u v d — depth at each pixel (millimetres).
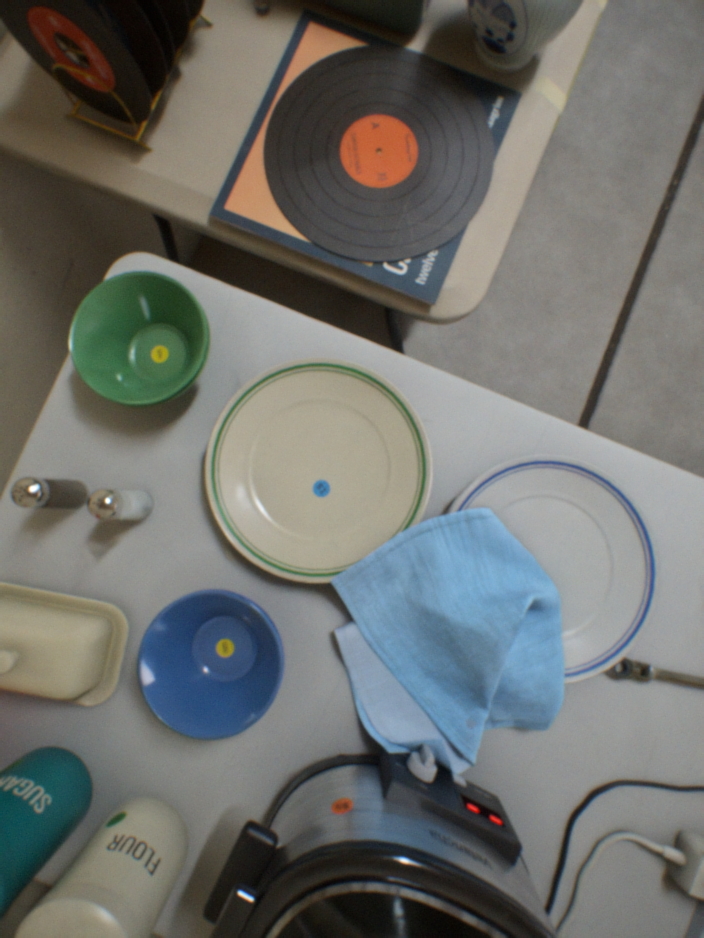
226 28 578
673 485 537
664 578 528
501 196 564
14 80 571
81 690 471
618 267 1328
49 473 533
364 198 555
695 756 513
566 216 1339
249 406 514
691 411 1297
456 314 565
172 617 463
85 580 524
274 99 566
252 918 340
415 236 552
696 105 1368
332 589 525
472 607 472
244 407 513
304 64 570
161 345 527
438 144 561
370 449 522
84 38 453
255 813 506
